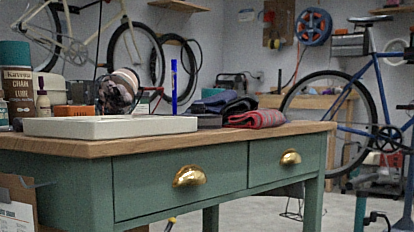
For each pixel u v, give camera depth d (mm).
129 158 830
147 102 1367
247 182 1157
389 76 4621
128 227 860
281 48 5192
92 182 774
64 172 818
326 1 4816
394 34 4519
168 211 941
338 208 4014
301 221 3556
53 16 3370
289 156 1265
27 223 842
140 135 840
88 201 786
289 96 3308
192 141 928
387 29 4542
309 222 1525
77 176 788
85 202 790
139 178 857
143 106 1356
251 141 1134
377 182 4513
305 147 1368
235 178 1105
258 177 1186
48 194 857
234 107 1116
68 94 1763
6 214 875
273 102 4776
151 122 857
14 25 3207
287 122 1343
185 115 1035
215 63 5535
